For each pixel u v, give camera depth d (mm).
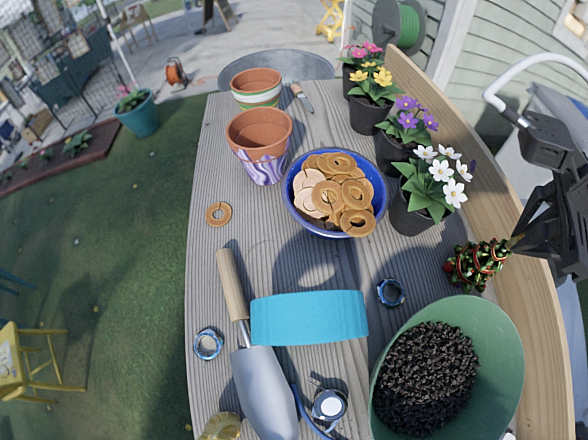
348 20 1939
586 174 86
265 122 400
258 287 338
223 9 2856
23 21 818
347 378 264
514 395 143
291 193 369
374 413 208
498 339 204
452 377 226
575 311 304
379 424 200
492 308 208
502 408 145
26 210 1498
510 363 176
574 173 95
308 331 186
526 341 207
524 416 152
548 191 151
